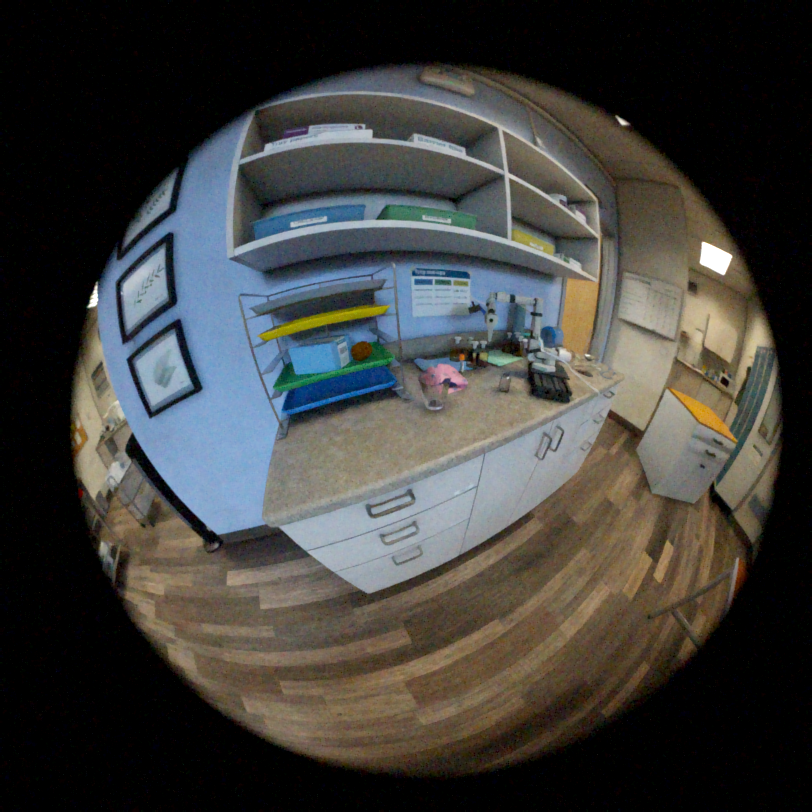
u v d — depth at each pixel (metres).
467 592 0.822
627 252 1.036
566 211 0.464
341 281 0.620
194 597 0.434
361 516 0.409
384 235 0.421
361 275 0.589
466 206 0.540
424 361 0.818
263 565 0.842
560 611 0.633
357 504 0.383
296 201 0.357
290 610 0.660
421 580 0.891
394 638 0.626
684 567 0.420
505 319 1.027
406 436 0.458
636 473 1.263
